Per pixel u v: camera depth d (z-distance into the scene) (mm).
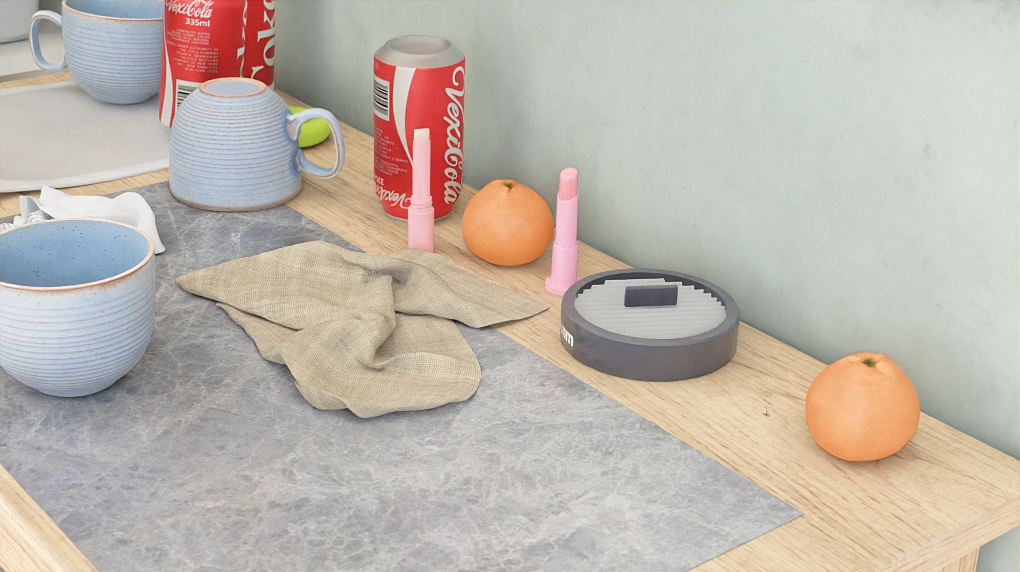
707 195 967
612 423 836
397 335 920
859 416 784
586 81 1032
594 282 949
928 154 826
